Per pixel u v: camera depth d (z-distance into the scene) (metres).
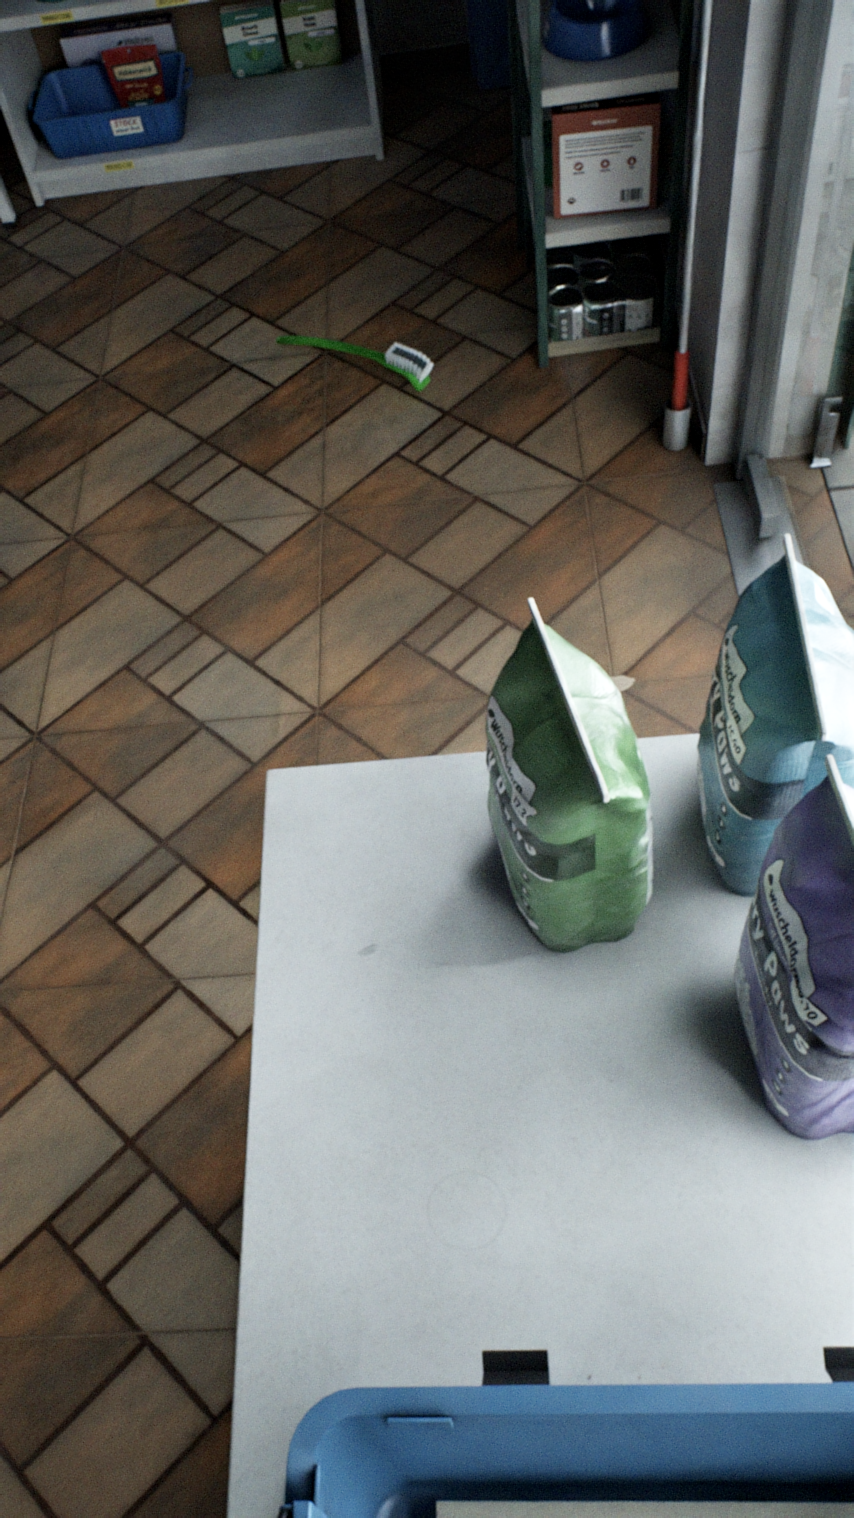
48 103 3.358
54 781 2.261
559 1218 1.022
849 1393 0.805
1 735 2.341
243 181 3.326
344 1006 1.153
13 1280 1.764
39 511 2.686
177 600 2.481
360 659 2.330
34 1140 1.877
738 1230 0.999
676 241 2.502
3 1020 1.999
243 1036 1.926
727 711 1.033
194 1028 1.945
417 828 1.253
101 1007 1.988
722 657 1.067
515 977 1.147
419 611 2.378
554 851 1.011
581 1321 0.976
